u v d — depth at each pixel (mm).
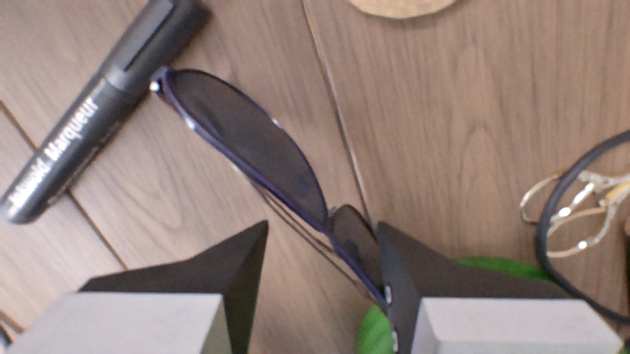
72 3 125
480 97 146
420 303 76
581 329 67
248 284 101
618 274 195
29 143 149
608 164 163
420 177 163
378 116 148
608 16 133
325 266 186
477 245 182
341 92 143
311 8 128
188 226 171
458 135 153
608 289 201
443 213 172
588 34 136
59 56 133
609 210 169
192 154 153
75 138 131
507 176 164
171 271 87
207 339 66
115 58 119
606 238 183
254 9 128
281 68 138
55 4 125
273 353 217
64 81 137
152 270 87
